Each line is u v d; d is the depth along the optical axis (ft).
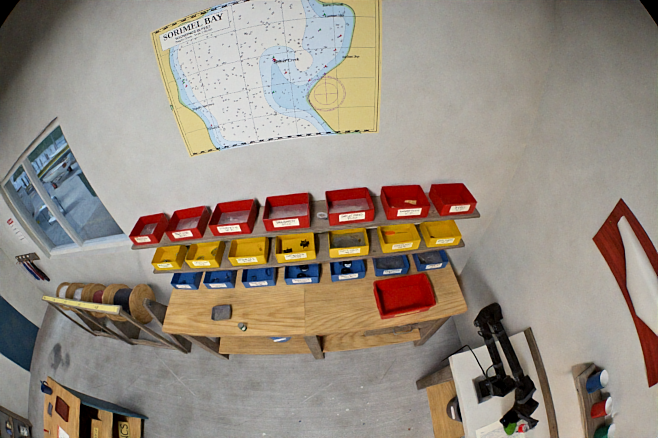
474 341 5.270
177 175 3.190
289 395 5.415
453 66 2.259
